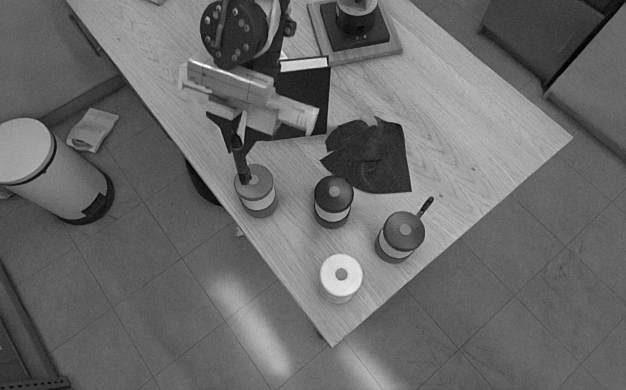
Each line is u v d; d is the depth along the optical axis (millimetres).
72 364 1545
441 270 1665
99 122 1944
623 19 1466
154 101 921
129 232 1743
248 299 1629
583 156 1857
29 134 1429
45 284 1662
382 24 960
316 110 507
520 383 1501
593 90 1721
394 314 1601
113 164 1869
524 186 1804
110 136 1926
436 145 870
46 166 1418
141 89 934
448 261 1679
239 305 1621
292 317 1601
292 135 869
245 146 545
